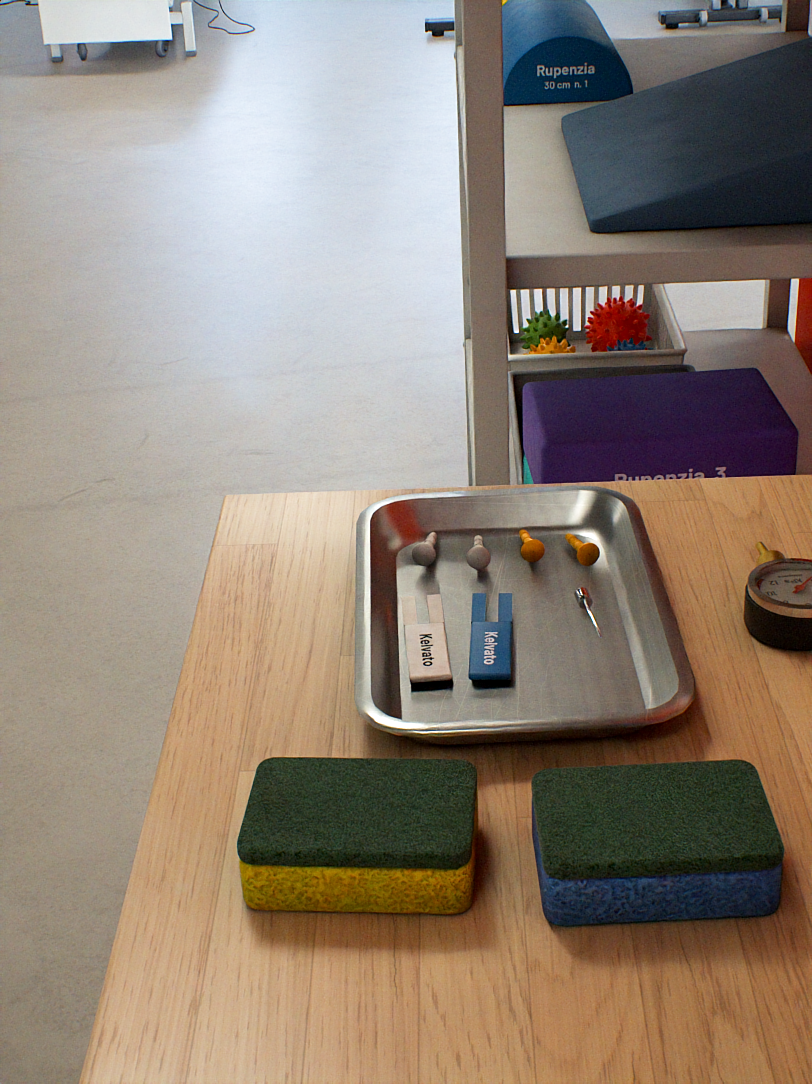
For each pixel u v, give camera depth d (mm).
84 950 1973
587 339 2238
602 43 1765
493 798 724
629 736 761
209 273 4166
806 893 660
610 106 1668
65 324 3886
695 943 638
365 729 776
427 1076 584
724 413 1473
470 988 622
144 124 5576
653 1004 610
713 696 787
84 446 3265
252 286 4064
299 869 653
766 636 821
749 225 1385
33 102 5942
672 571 895
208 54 6544
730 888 640
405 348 3651
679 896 641
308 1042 601
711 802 664
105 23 6215
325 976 631
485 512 939
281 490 3050
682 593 874
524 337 2162
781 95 1513
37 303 4026
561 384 1548
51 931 2005
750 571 891
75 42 6253
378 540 915
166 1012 618
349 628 858
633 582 864
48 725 2400
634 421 1466
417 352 3627
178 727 784
